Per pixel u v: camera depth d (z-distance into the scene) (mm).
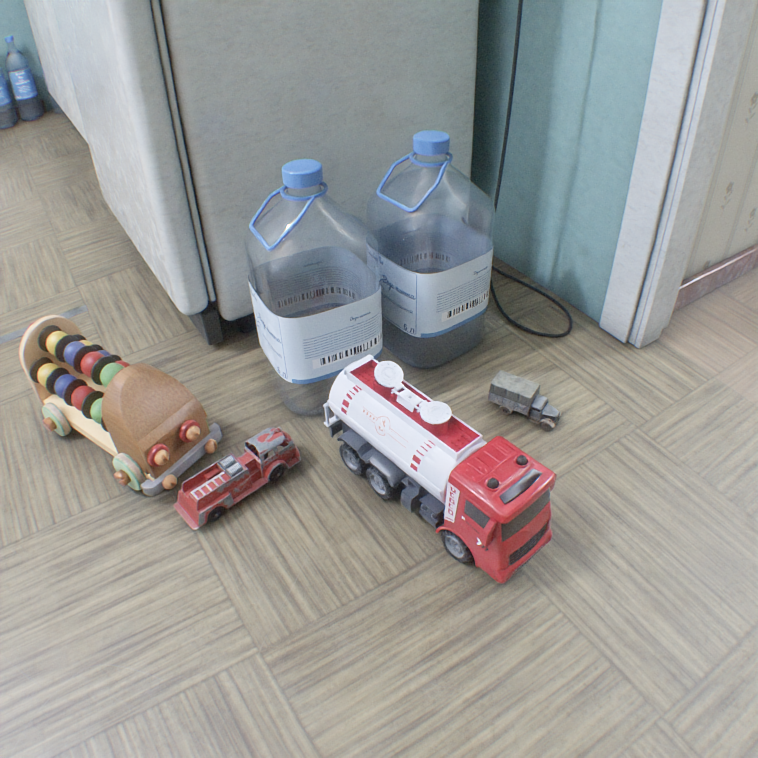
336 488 813
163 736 570
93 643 646
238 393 957
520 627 656
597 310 1065
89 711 587
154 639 652
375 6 822
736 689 582
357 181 982
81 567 722
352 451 800
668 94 765
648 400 921
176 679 617
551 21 886
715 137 820
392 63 891
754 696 575
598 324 1069
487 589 694
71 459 858
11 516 780
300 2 764
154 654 638
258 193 898
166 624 666
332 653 641
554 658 626
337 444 872
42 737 563
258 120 832
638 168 860
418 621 667
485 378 968
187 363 1016
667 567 702
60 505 795
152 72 717
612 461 832
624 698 587
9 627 657
